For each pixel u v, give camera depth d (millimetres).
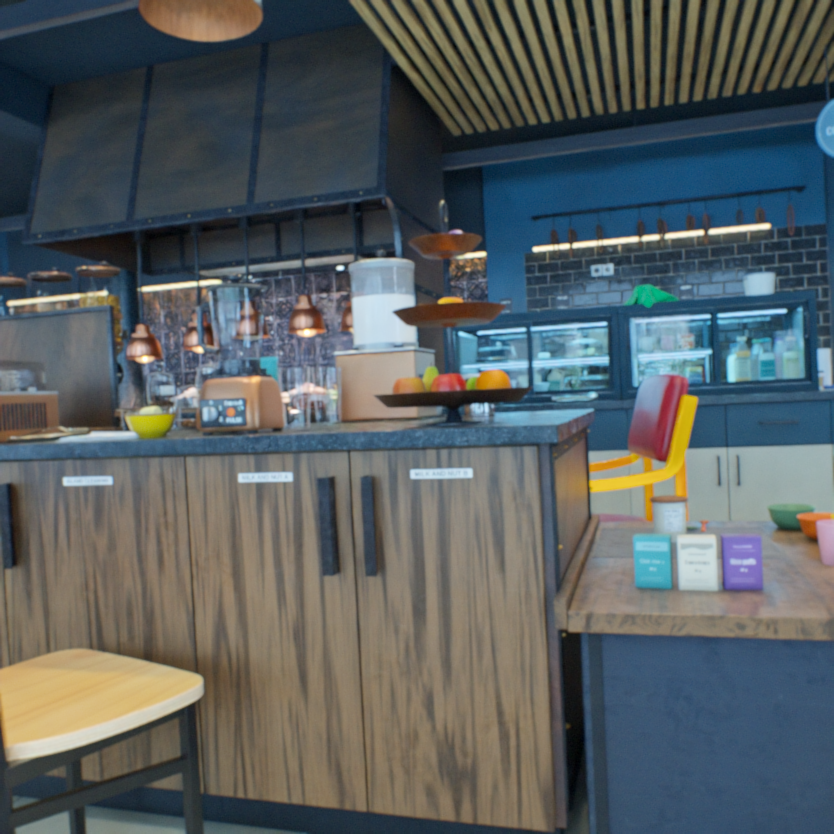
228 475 1660
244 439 1613
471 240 1648
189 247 5788
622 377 4153
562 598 1442
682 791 1411
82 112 4809
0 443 1918
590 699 1449
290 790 1643
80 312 2534
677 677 1407
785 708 1357
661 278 6308
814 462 3695
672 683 1409
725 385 4036
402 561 1555
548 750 1484
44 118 4887
